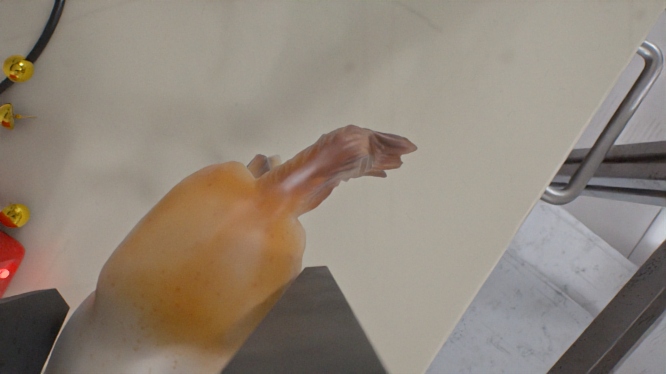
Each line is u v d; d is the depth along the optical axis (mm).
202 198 136
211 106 285
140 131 289
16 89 296
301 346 64
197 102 285
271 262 136
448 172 272
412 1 271
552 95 265
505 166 269
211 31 283
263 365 57
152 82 288
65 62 293
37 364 140
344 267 280
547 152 267
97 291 132
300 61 278
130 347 127
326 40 277
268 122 282
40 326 143
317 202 154
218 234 131
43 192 297
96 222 294
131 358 127
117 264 130
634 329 273
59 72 293
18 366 132
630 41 260
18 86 296
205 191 138
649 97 1057
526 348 857
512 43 267
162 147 288
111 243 294
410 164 274
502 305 858
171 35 285
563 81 265
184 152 287
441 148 272
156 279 126
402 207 276
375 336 280
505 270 856
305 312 84
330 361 57
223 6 282
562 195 348
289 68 279
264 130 282
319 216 280
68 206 296
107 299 129
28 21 294
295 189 142
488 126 269
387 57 274
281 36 279
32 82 295
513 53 267
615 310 303
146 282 126
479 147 270
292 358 59
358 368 54
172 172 288
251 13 280
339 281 281
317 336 68
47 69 294
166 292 125
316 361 57
